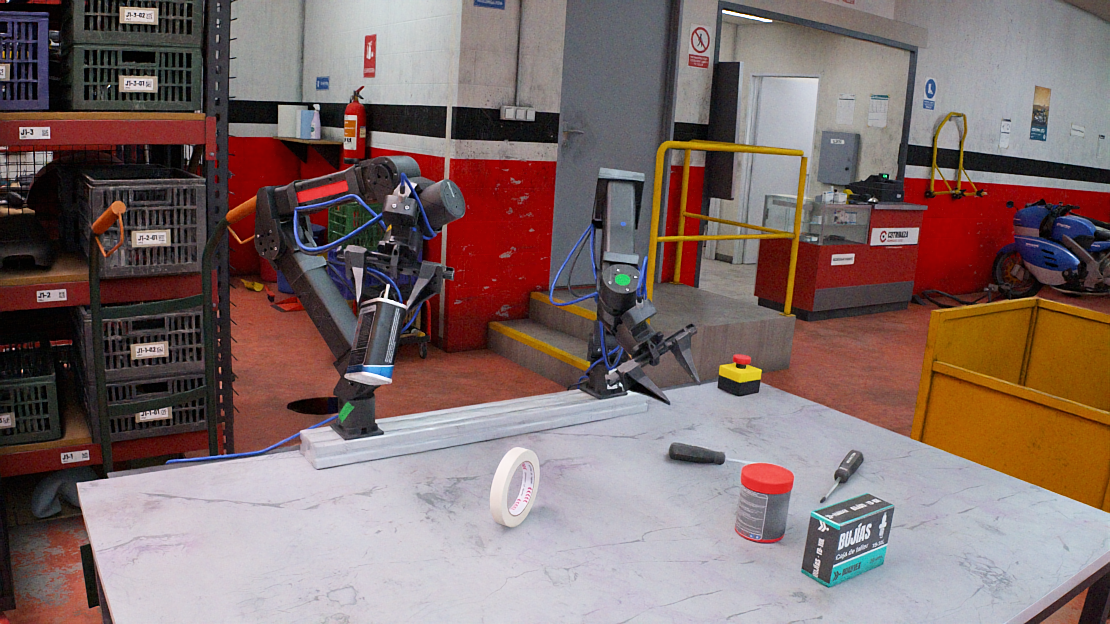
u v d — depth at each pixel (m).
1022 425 3.194
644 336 1.363
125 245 2.505
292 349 5.113
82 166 3.090
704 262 9.450
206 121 2.656
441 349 5.315
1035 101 8.739
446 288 5.193
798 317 6.873
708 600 1.058
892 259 7.247
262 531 1.152
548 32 5.140
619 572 1.116
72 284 2.532
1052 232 7.979
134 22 2.464
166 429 2.718
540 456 1.491
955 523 1.303
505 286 5.387
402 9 5.408
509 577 1.087
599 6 5.395
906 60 7.352
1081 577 1.163
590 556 1.154
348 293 5.144
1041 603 1.083
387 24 5.609
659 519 1.277
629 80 5.664
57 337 3.276
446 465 1.425
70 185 2.836
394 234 1.248
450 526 1.213
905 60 7.361
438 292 1.266
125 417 2.632
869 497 1.165
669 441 1.599
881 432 1.711
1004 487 1.452
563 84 5.288
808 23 6.408
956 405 3.435
